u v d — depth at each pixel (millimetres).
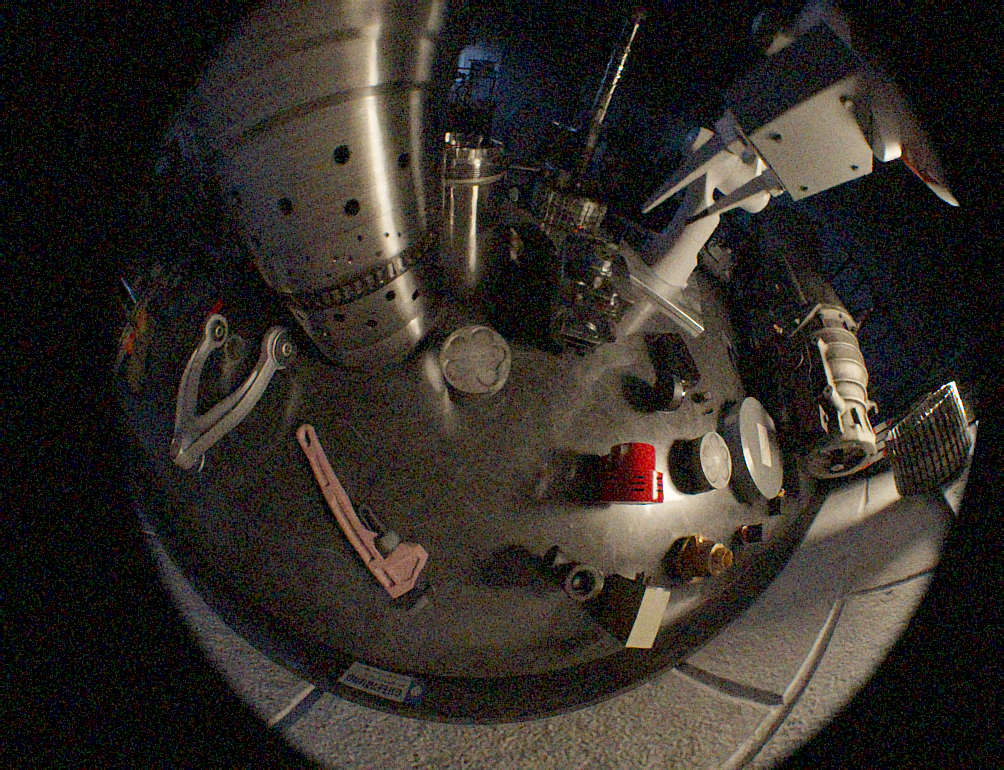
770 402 519
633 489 239
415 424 262
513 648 155
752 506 322
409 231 173
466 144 404
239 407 125
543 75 5114
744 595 177
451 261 420
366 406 249
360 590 139
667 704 64
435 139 141
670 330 504
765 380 568
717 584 230
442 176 192
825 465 292
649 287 538
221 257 215
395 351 260
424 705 62
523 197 650
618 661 144
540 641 166
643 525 270
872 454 148
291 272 110
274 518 126
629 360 415
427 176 157
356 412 241
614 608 185
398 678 83
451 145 392
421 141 126
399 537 180
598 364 390
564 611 192
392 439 243
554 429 312
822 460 301
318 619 91
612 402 359
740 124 62
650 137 6500
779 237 557
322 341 191
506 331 372
